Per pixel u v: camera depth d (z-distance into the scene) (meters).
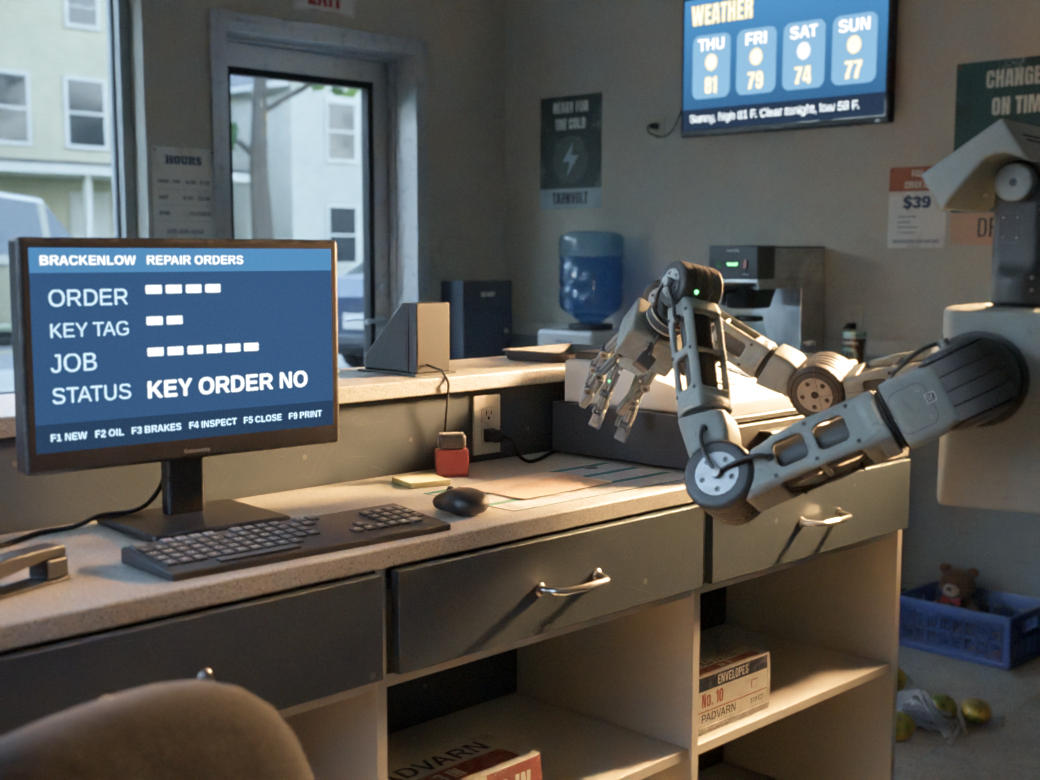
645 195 5.463
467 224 5.885
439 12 5.675
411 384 2.391
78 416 1.823
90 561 1.733
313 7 5.215
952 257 4.544
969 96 4.457
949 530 4.629
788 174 4.975
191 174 4.893
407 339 2.483
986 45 4.406
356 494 2.206
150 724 0.981
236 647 1.641
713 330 2.297
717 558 2.343
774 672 2.805
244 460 2.176
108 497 2.010
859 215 4.780
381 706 1.845
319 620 1.729
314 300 2.054
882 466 2.724
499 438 2.525
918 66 4.579
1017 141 1.757
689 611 2.350
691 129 5.180
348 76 5.560
